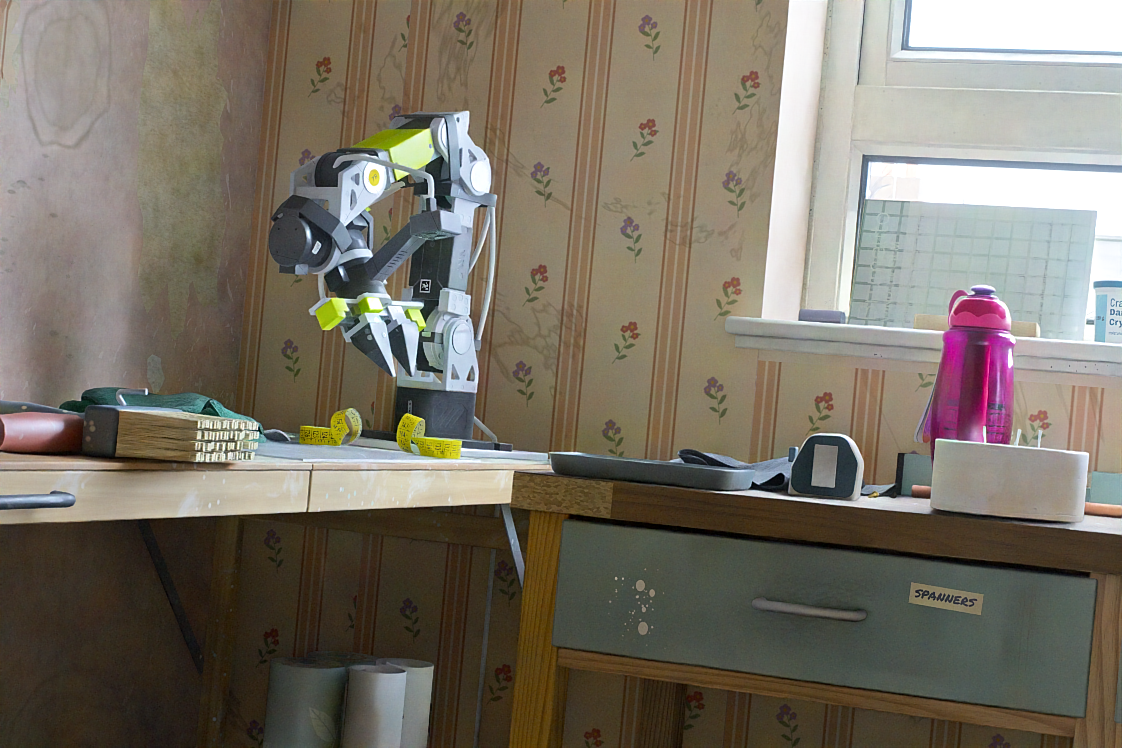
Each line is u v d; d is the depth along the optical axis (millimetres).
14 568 2330
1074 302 2555
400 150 2287
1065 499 1911
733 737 2505
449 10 2685
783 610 1923
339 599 2706
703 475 1989
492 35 2661
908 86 2684
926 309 2623
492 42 2661
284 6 2774
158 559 2549
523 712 2053
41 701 2402
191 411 2032
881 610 1924
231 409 2771
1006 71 2639
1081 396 2373
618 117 2593
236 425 1607
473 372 2423
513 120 2645
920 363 2444
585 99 2611
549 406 2611
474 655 2633
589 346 2594
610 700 2564
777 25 2523
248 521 2760
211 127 2661
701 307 2543
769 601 1931
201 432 1527
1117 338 2458
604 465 2026
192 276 2647
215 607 2668
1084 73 2603
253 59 2749
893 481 2448
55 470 1414
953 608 1899
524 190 2636
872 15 2705
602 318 2590
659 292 2564
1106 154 2573
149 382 2569
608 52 2602
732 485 1996
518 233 2636
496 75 2657
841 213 2691
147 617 2611
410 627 2668
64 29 2336
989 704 1885
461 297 2394
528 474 2030
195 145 2627
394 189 2410
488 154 2656
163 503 1548
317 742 2317
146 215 2531
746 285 2523
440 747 2645
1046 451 1901
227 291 2735
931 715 1908
